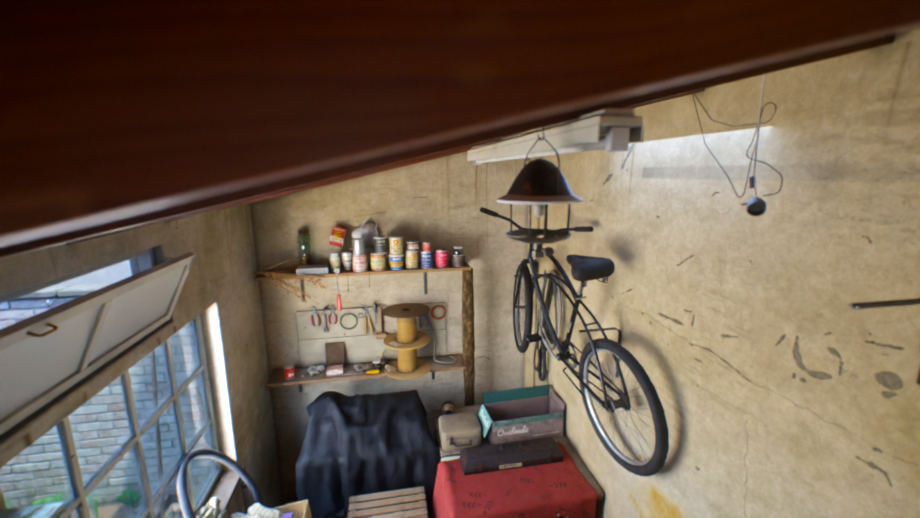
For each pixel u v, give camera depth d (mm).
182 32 221
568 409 2952
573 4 255
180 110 227
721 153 1524
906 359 1005
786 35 285
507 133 873
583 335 2674
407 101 248
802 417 1266
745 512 1489
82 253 1367
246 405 2836
